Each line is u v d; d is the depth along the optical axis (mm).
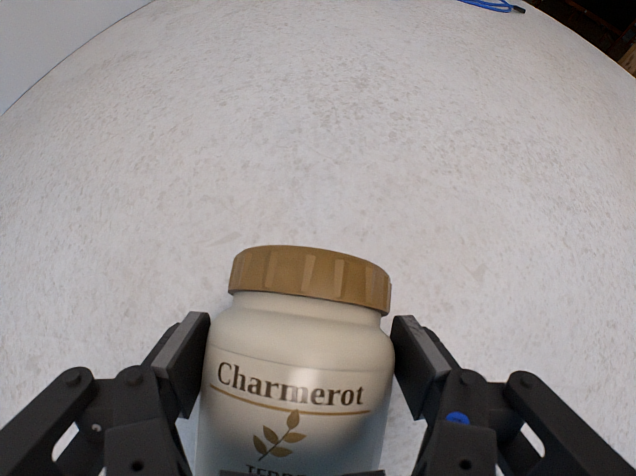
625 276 142
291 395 62
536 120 197
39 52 234
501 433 53
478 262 149
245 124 185
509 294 142
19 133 212
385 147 177
